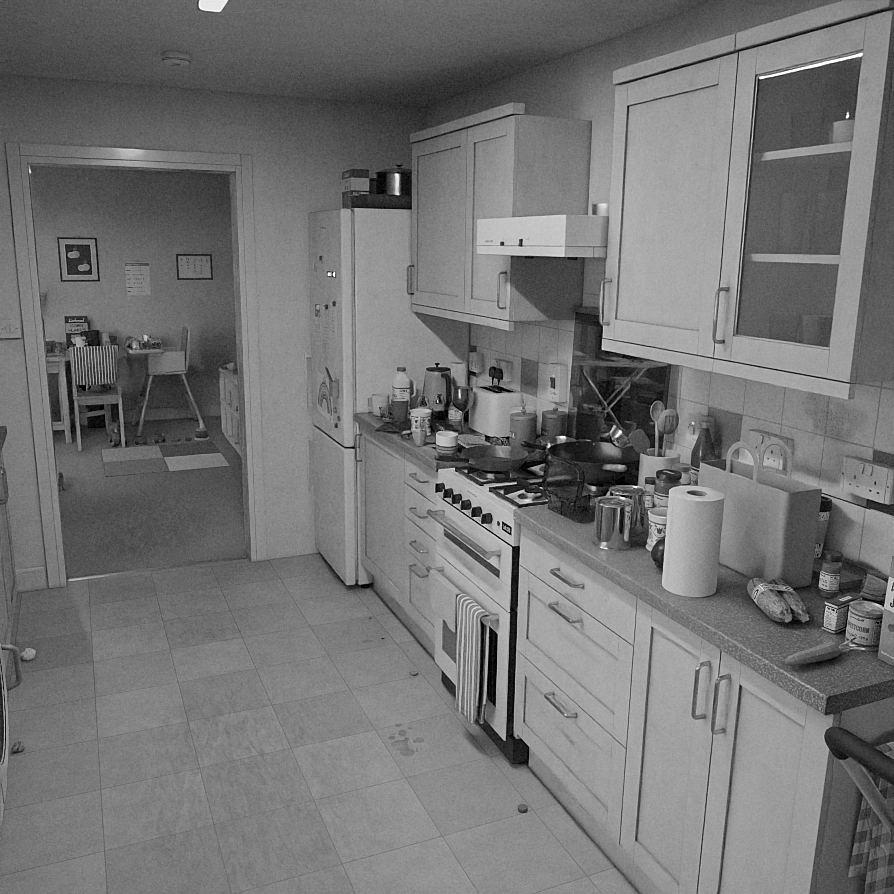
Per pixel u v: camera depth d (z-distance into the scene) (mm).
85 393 7092
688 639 1900
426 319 4069
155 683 3325
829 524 2226
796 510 1946
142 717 3084
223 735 2979
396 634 3778
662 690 2017
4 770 2291
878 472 2034
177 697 3224
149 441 7379
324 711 3144
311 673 3422
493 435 3484
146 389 8174
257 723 3058
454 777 2762
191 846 2425
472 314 3426
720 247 2077
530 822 2549
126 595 4151
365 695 3261
